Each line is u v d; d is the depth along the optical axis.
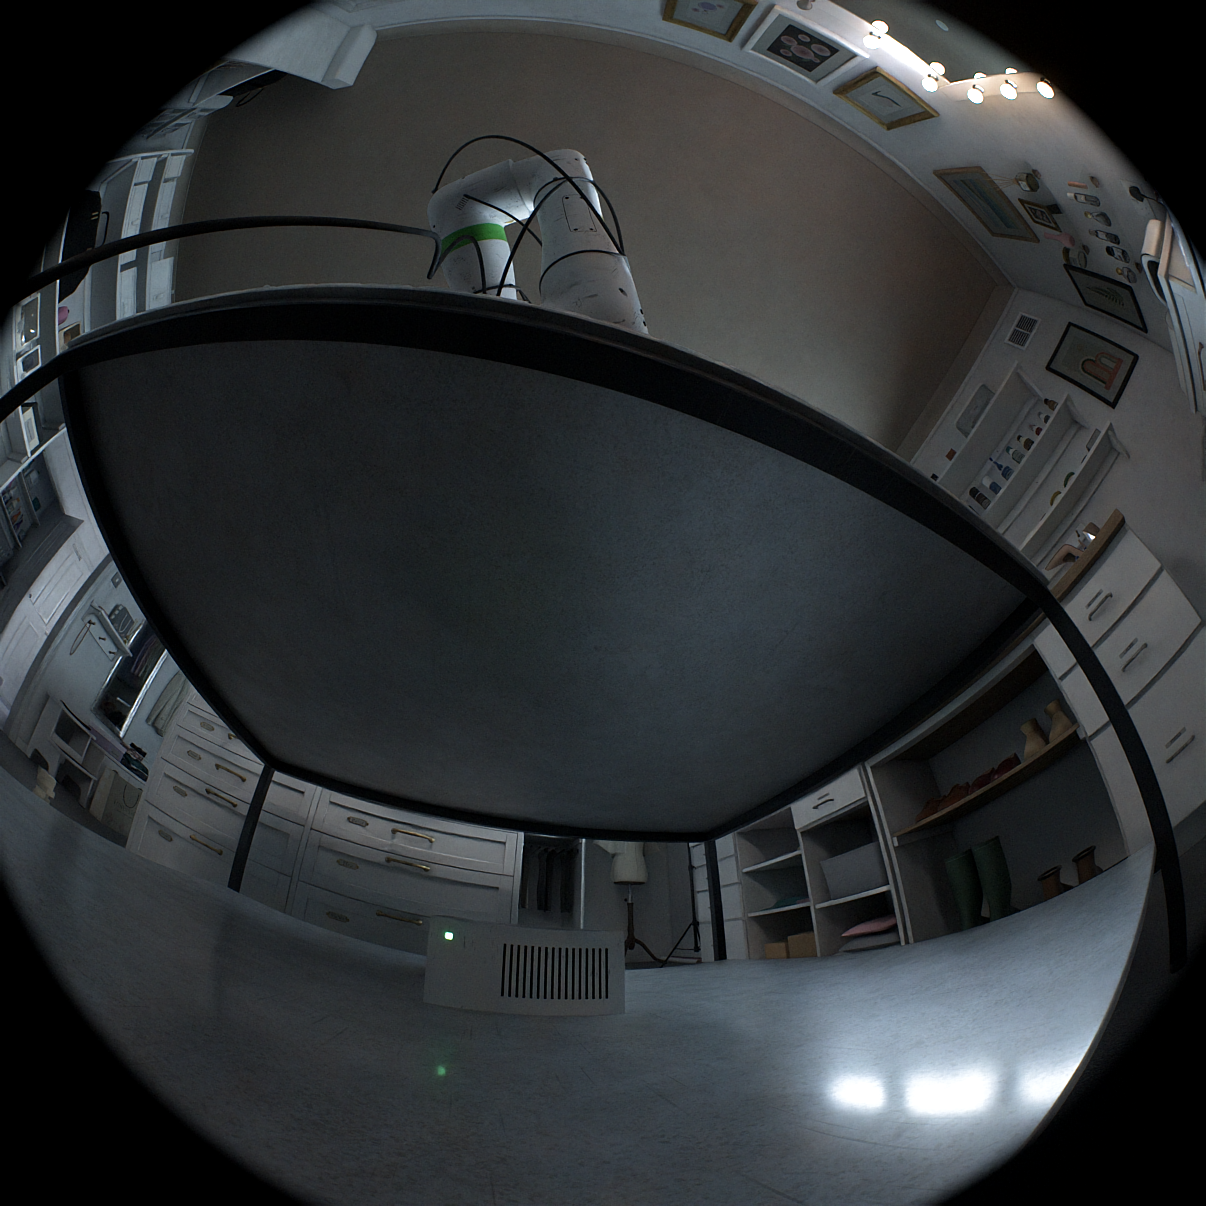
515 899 1.036
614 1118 0.106
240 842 0.692
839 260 1.236
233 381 0.221
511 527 0.365
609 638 0.481
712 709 0.609
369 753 0.775
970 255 1.006
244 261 0.945
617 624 0.463
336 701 0.609
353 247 1.113
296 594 0.418
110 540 0.277
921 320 1.364
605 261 0.364
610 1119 0.105
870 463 0.281
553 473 0.327
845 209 1.037
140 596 0.371
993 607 0.454
